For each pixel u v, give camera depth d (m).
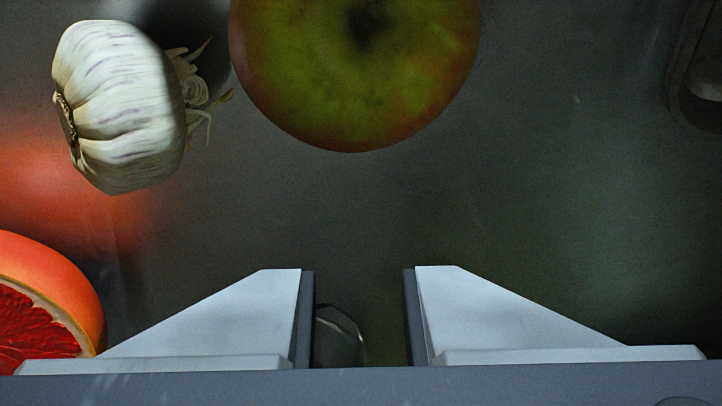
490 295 0.105
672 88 0.245
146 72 0.239
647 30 0.258
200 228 0.334
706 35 0.250
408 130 0.220
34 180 0.326
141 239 0.342
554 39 0.263
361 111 0.209
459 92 0.280
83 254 0.351
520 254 0.326
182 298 0.364
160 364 0.082
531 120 0.284
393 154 0.300
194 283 0.357
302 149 0.302
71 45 0.241
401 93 0.207
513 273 0.334
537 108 0.281
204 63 0.282
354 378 0.062
